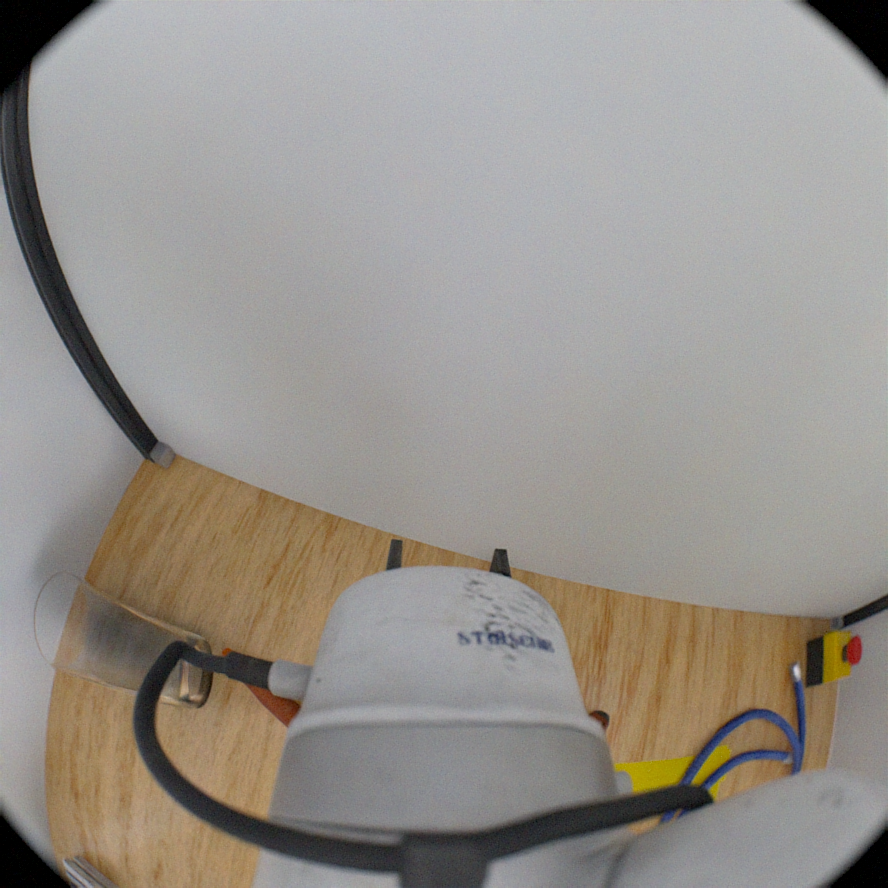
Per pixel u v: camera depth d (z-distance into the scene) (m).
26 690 0.107
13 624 0.116
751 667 0.270
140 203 0.094
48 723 0.119
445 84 0.061
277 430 0.218
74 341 0.163
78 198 0.085
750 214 0.063
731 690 0.256
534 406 0.151
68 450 0.193
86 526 0.224
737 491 0.157
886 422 0.084
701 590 0.275
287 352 0.158
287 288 0.128
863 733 0.138
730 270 0.080
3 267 0.077
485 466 0.195
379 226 0.101
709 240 0.076
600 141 0.065
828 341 0.079
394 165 0.083
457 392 0.155
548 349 0.126
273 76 0.058
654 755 0.221
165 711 0.186
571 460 0.173
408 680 0.068
